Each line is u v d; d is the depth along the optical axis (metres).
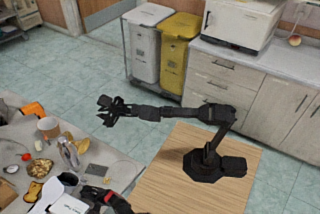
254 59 1.731
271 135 2.053
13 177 1.198
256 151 1.349
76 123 2.399
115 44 3.398
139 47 2.366
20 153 1.294
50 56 3.170
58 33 3.573
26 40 3.425
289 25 1.884
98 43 3.407
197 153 1.239
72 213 0.977
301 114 1.769
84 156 1.288
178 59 2.203
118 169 1.240
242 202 1.149
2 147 1.318
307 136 1.866
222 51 1.794
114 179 1.201
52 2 3.242
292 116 1.820
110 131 2.338
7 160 1.263
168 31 1.993
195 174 1.235
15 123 1.435
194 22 2.080
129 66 3.055
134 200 1.146
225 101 2.079
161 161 1.294
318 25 1.791
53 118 1.340
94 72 2.958
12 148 1.314
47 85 2.778
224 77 1.919
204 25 1.793
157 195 1.165
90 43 3.404
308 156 1.988
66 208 0.990
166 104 2.604
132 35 2.317
